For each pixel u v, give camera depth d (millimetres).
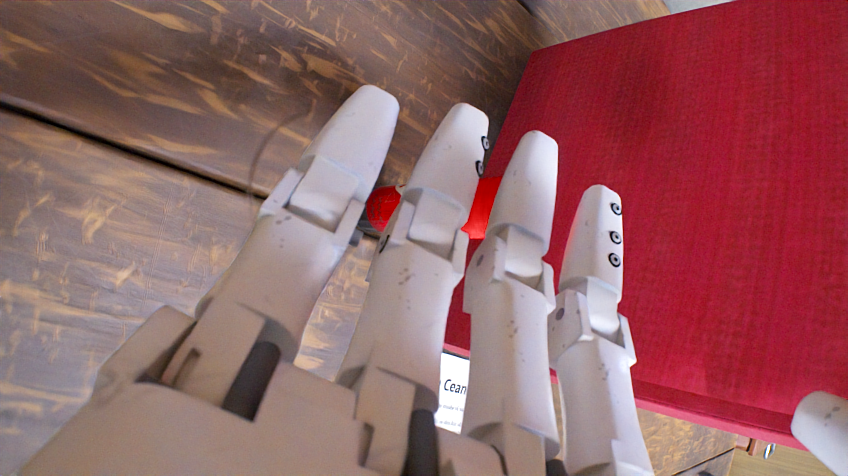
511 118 259
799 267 123
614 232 102
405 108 218
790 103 146
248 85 168
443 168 89
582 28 323
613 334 89
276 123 176
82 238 133
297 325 55
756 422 113
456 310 219
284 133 179
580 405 74
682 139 174
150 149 146
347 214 73
